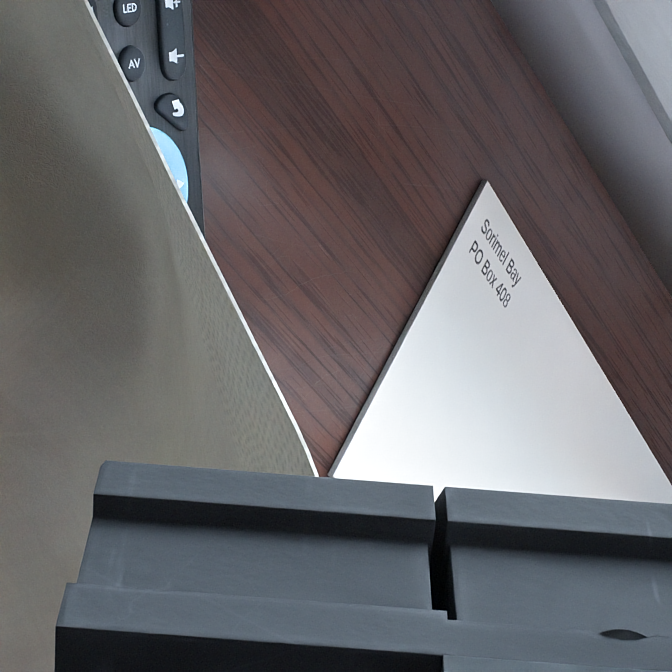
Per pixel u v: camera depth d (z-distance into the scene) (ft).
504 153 1.819
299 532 0.441
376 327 1.688
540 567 0.437
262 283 1.552
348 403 1.669
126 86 0.834
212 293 0.821
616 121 2.076
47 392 1.077
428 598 0.421
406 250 1.709
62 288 1.044
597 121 2.094
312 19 1.559
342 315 1.645
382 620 0.391
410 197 1.703
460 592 0.424
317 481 0.451
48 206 1.040
